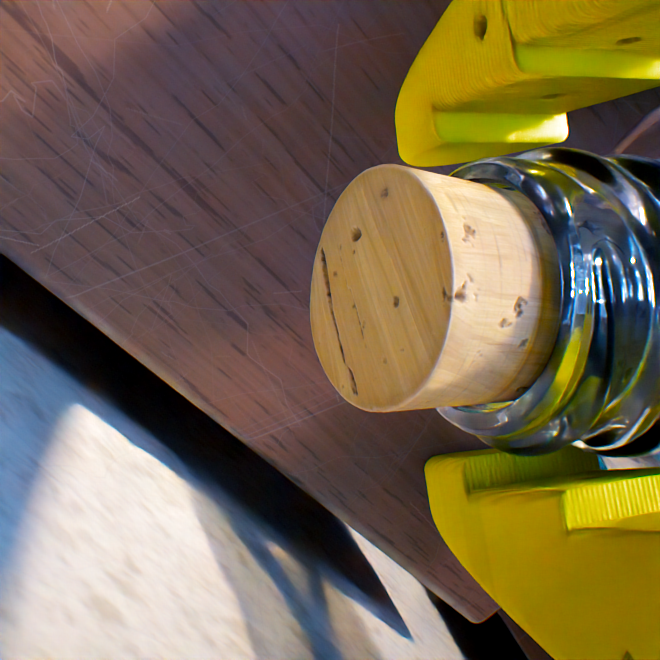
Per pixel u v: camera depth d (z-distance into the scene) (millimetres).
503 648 481
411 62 241
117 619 206
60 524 215
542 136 80
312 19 229
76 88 220
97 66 219
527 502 67
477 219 65
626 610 59
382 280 68
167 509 269
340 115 243
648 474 69
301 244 257
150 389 328
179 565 249
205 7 220
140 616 215
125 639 203
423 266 64
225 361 268
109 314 250
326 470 299
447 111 76
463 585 345
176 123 231
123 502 249
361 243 70
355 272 71
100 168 231
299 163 246
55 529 212
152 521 255
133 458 275
